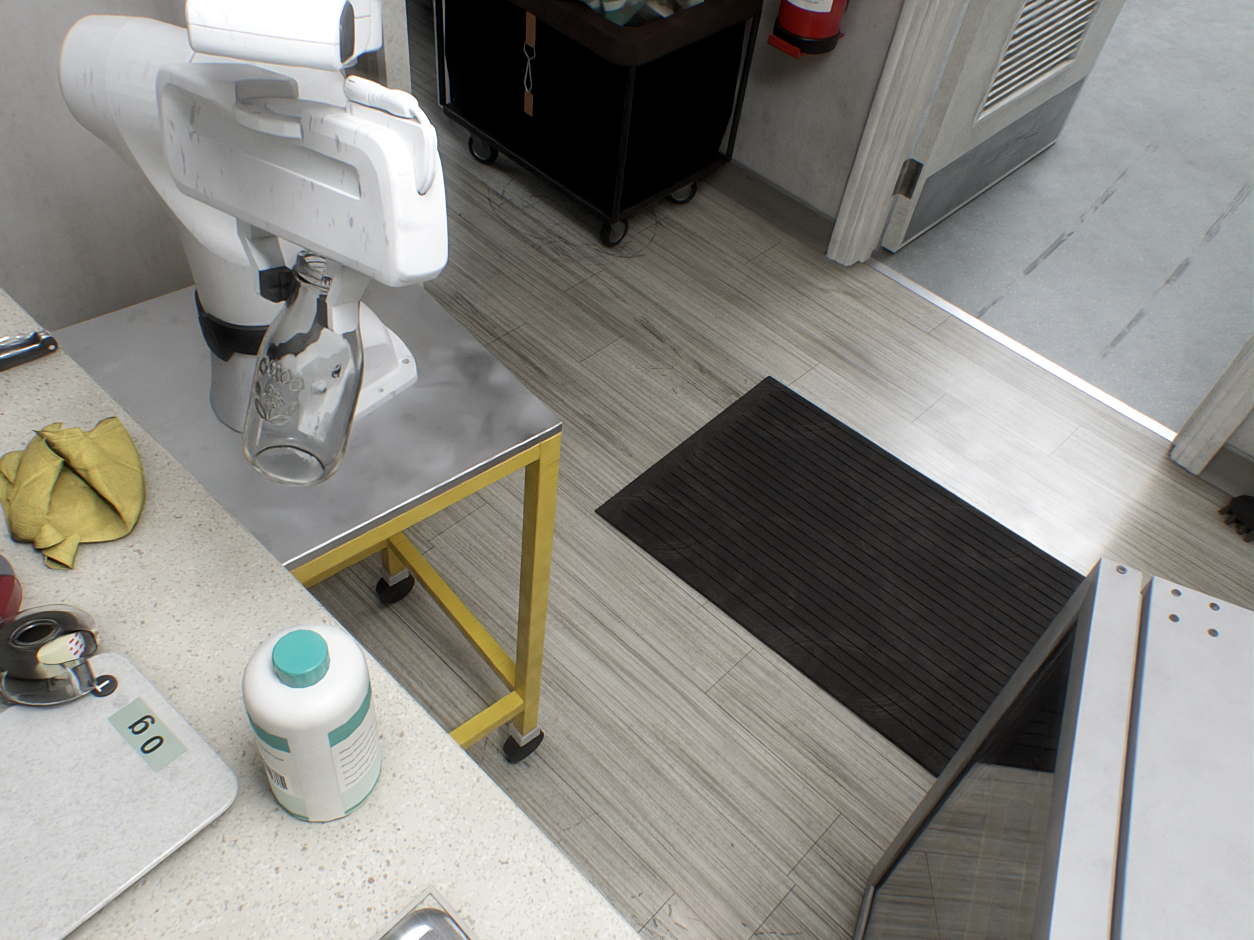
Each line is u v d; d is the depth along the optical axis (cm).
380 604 195.6
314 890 71.8
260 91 57.8
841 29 249.3
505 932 71.3
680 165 268.7
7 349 99.5
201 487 93.2
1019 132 302.3
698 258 276.8
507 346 246.3
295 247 99.9
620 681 190.2
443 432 115.3
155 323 121.5
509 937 71.1
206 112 58.7
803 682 194.4
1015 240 297.0
